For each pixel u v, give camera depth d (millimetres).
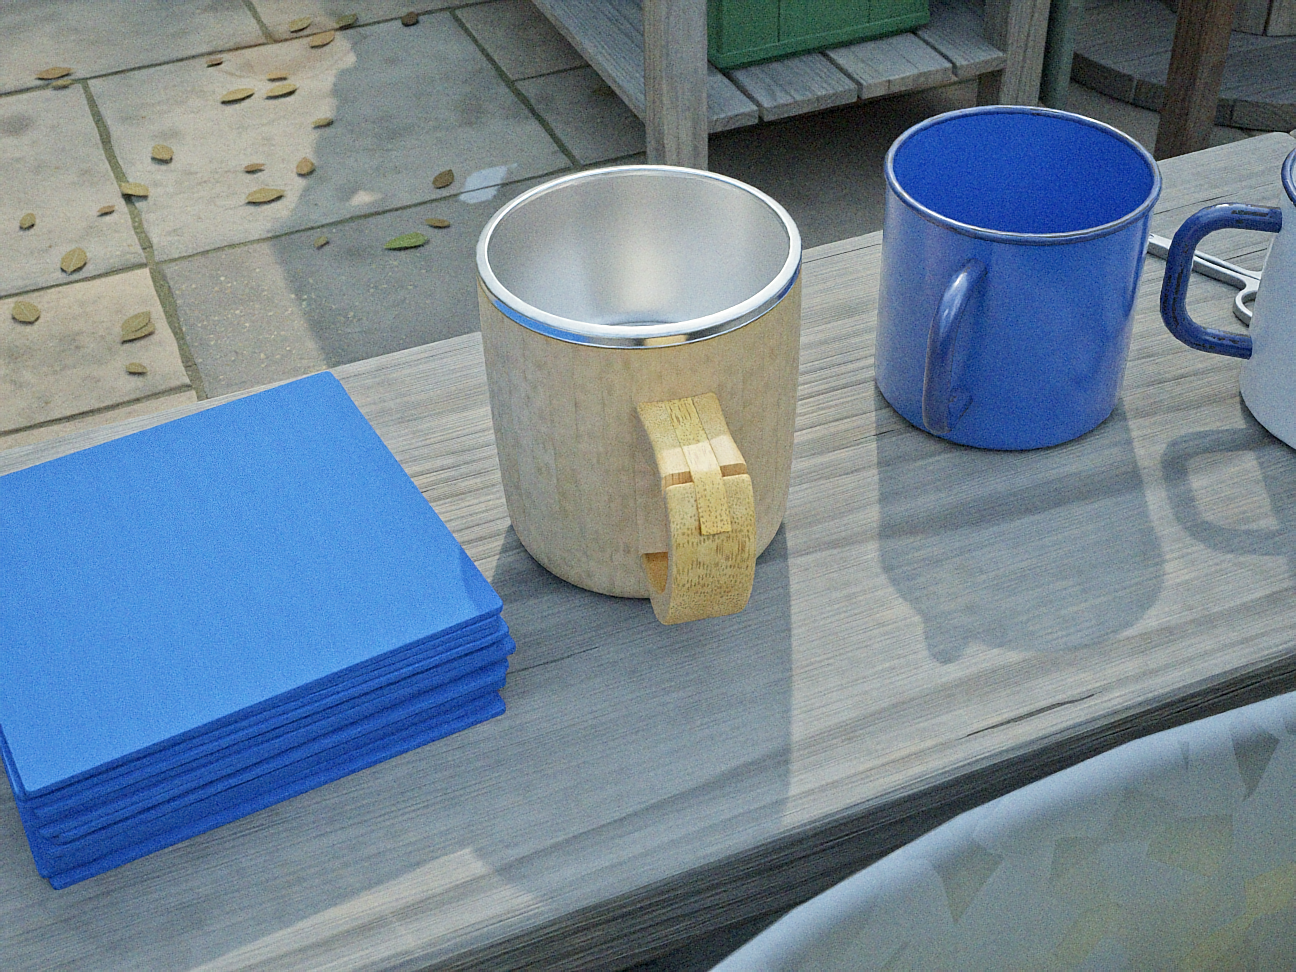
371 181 2420
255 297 2196
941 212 567
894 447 542
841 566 500
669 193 495
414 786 439
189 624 431
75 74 2710
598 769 442
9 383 2061
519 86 2641
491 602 435
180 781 413
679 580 424
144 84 2678
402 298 2184
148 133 2552
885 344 546
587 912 412
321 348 2103
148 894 415
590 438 449
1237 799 359
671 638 478
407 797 436
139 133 2553
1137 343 583
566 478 461
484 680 446
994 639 475
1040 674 464
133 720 406
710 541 417
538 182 2405
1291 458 533
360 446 486
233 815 430
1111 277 504
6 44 2806
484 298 451
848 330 594
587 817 430
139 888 416
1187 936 376
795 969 314
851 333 592
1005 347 512
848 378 572
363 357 2085
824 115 2541
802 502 523
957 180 561
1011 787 453
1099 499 520
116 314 2172
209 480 476
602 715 457
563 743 449
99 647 426
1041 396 522
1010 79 2253
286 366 2075
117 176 2460
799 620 483
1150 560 498
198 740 408
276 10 2880
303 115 2584
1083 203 556
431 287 2203
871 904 323
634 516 464
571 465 457
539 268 494
